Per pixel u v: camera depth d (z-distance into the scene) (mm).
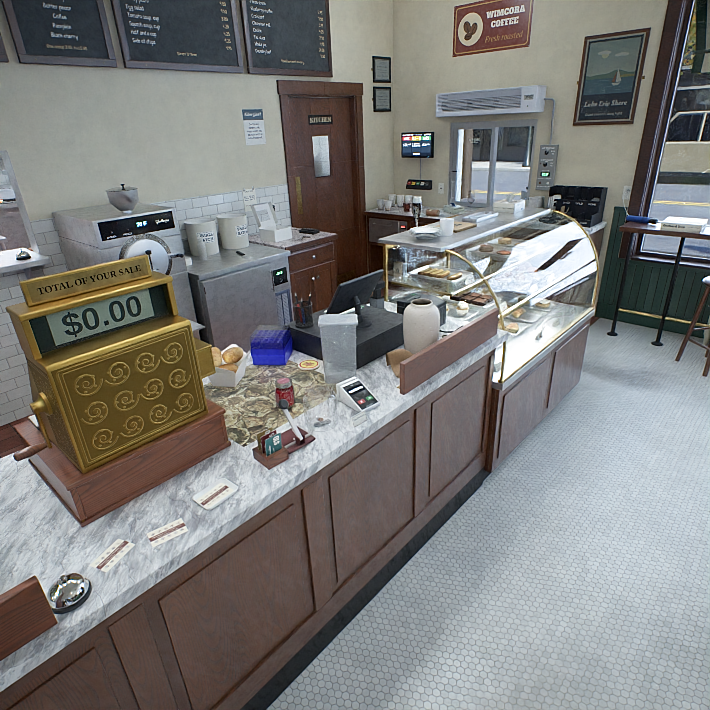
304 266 4273
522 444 2967
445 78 4982
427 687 1718
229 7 3781
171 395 1326
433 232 2458
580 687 1697
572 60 4179
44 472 1352
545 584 2075
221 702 1480
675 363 3831
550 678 1728
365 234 5675
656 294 4354
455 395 2125
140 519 1240
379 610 1997
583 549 2233
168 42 3519
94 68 3258
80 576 1039
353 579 1875
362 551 1880
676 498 2502
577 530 2337
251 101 4176
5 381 3353
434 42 4930
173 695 1320
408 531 2121
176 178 3867
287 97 4404
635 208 4227
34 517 1262
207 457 1456
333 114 4950
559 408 3314
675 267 3864
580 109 4253
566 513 2439
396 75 5339
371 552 1947
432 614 1971
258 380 1896
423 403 1927
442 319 2301
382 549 1988
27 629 939
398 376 1876
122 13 3259
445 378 1886
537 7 4218
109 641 1131
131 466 1282
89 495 1216
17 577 1092
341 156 5181
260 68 4105
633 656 1786
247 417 1656
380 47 5116
